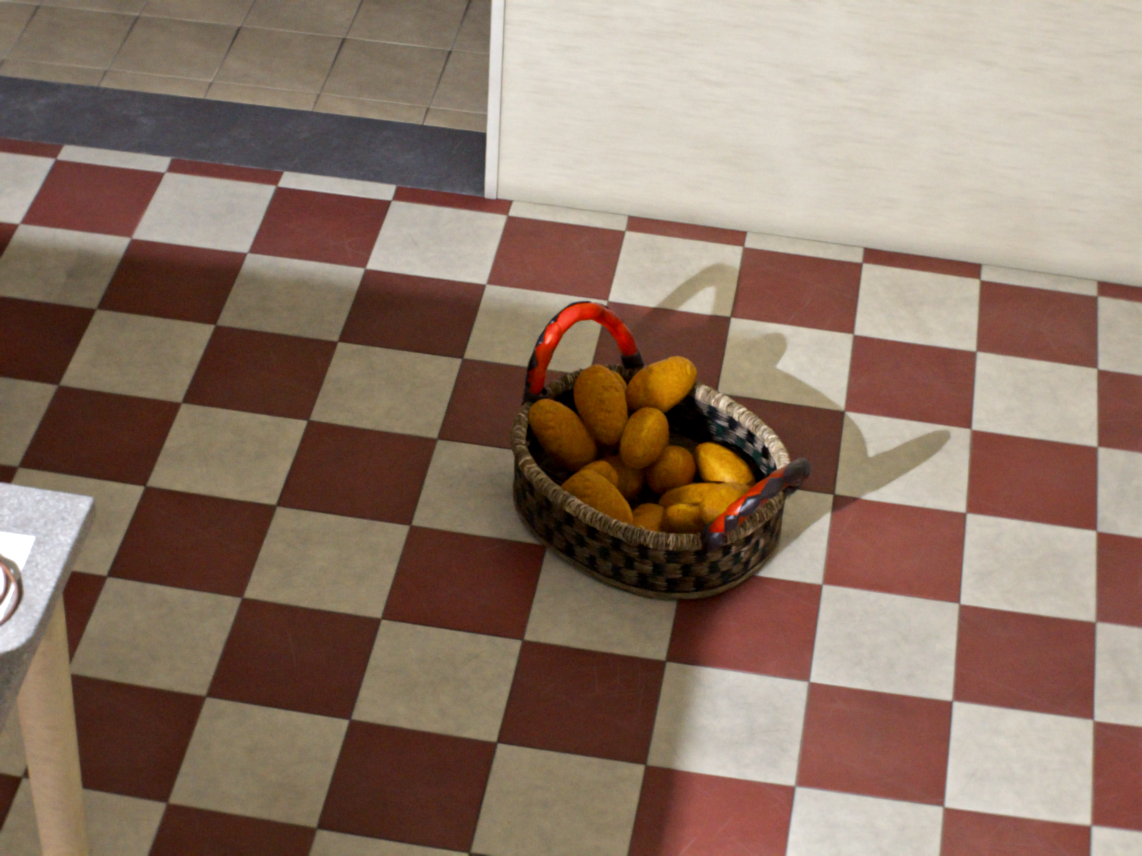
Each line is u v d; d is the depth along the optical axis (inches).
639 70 168.32
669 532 147.46
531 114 171.82
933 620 146.48
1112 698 142.16
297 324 164.79
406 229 173.26
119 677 140.00
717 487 145.79
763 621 145.85
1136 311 170.16
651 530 147.28
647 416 149.53
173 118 182.49
